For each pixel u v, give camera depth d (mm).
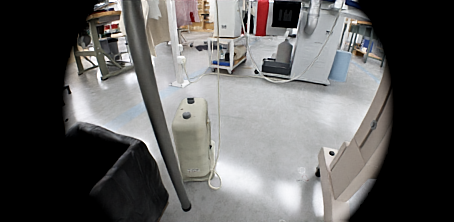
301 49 1488
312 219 472
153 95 261
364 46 3180
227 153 752
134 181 325
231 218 489
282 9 1289
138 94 1316
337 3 1063
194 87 1464
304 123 980
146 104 266
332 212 350
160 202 444
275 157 733
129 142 345
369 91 1505
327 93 1408
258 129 921
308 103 1222
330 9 1239
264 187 595
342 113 1093
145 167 359
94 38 1407
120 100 1214
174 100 1226
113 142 357
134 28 198
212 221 479
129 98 1247
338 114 1080
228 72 1893
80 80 1673
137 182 334
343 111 1119
